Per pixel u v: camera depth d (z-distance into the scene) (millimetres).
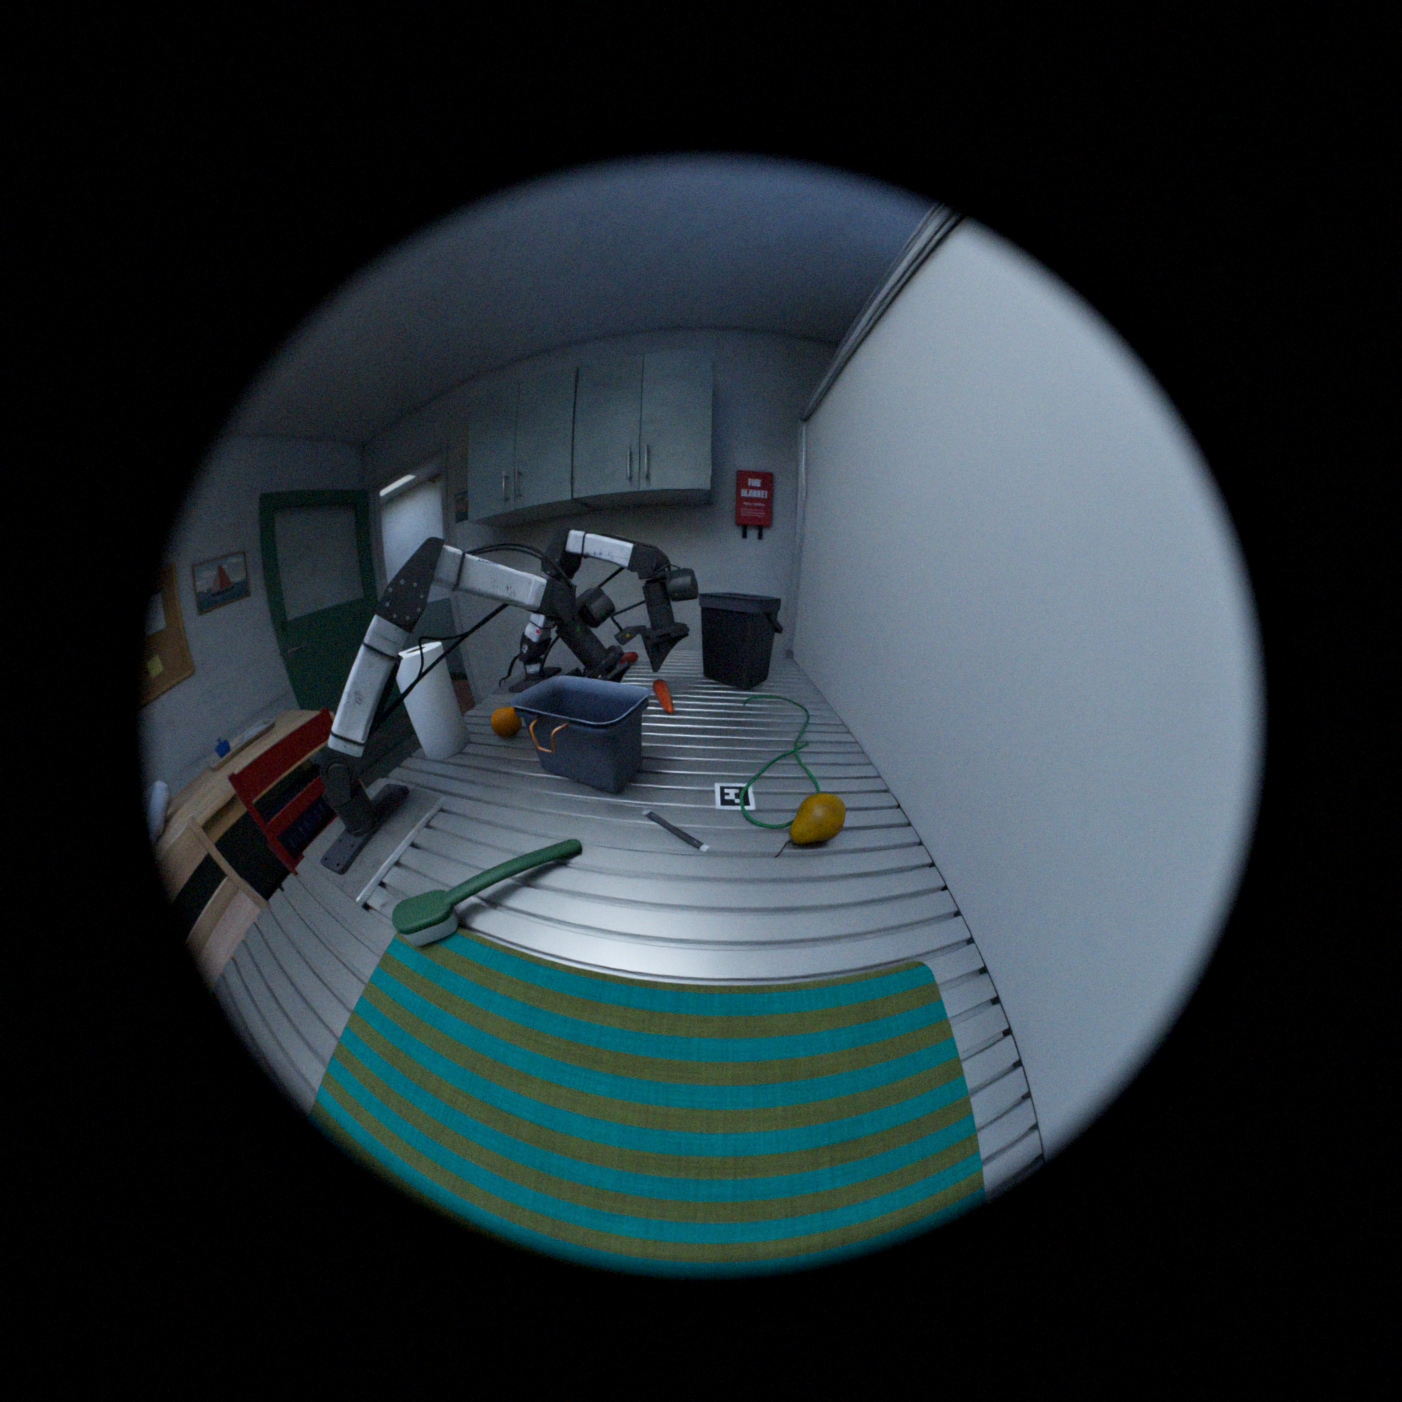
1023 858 168
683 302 564
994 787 226
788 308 555
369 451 837
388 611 237
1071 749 135
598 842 358
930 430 239
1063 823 132
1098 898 76
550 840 347
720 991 197
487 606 1515
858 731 581
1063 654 142
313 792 430
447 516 1214
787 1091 112
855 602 587
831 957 221
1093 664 111
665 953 232
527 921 242
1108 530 68
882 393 306
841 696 675
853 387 388
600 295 460
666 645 684
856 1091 100
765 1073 128
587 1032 153
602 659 551
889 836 356
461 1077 82
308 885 164
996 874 197
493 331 485
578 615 511
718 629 786
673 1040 156
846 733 625
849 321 549
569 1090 104
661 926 259
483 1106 67
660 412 834
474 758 492
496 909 255
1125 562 62
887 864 315
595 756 403
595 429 861
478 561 328
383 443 844
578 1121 82
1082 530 94
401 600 247
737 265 329
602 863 325
